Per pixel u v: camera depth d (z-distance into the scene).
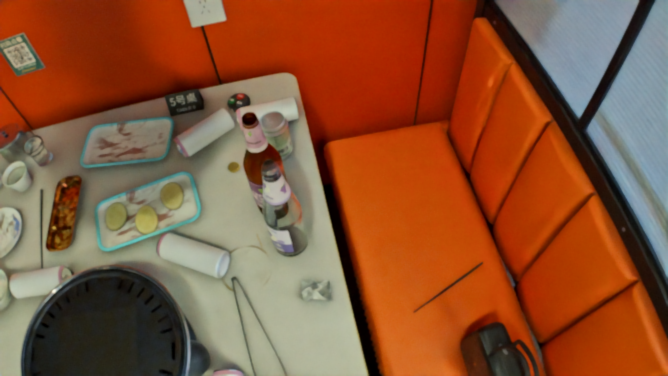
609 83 0.692
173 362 0.685
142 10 0.967
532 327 1.083
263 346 0.799
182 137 1.010
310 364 0.777
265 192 0.727
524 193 0.998
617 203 0.725
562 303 0.899
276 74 1.192
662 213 0.627
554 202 0.878
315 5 1.071
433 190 1.307
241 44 1.123
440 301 1.119
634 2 0.587
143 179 1.021
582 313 0.845
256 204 0.969
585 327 0.819
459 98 1.291
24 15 0.878
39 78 1.037
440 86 1.418
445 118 1.565
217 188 0.997
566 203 0.843
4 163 1.076
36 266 0.901
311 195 0.976
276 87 1.164
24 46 0.940
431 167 1.355
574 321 0.891
